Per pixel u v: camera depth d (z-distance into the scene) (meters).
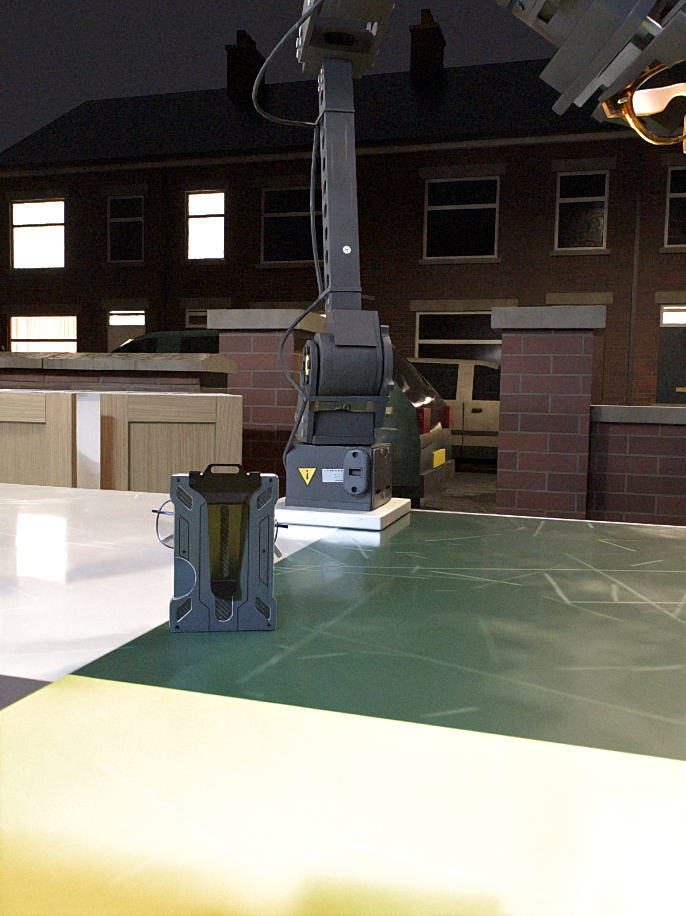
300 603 0.525
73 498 0.991
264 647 0.433
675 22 0.382
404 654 0.427
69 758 0.300
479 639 0.456
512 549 0.724
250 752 0.308
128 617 0.484
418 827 0.257
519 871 0.234
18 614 0.486
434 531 0.809
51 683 0.375
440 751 0.312
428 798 0.276
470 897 0.222
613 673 0.404
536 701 0.365
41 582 0.566
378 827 0.257
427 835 0.253
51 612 0.492
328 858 0.239
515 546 0.738
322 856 0.240
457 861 0.239
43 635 0.446
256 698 0.362
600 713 0.353
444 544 0.741
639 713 0.354
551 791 0.282
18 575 0.585
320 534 0.779
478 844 0.248
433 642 0.448
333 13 0.825
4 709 0.343
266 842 0.247
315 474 0.850
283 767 0.296
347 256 0.851
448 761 0.304
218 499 0.450
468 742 0.321
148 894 0.220
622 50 0.423
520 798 0.277
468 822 0.261
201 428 1.733
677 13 0.390
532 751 0.314
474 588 0.575
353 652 0.428
